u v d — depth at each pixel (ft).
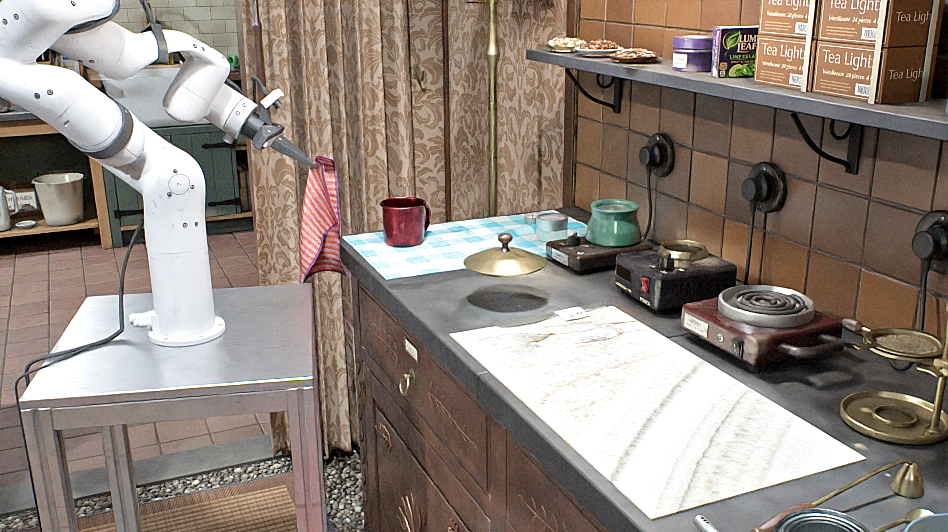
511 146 7.679
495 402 3.848
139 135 4.608
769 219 4.816
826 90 3.878
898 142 4.000
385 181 8.381
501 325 4.477
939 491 3.083
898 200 4.043
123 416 4.459
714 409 3.643
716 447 3.358
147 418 4.483
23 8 4.190
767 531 2.808
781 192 4.655
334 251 5.960
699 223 5.368
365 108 8.231
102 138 4.492
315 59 7.892
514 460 3.978
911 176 3.963
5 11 4.230
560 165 6.972
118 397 4.418
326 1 7.922
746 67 4.486
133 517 6.062
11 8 4.215
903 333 3.552
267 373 4.602
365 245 5.809
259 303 5.554
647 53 5.177
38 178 15.780
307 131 7.950
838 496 3.059
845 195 4.321
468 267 4.633
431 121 8.818
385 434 5.844
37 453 4.436
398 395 5.472
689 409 3.644
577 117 6.512
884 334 3.556
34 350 11.758
